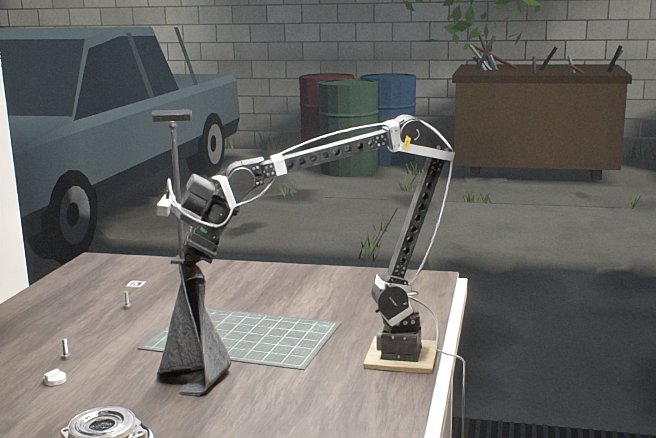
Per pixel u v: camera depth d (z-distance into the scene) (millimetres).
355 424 1707
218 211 1795
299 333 2161
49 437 1680
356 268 2667
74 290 2517
